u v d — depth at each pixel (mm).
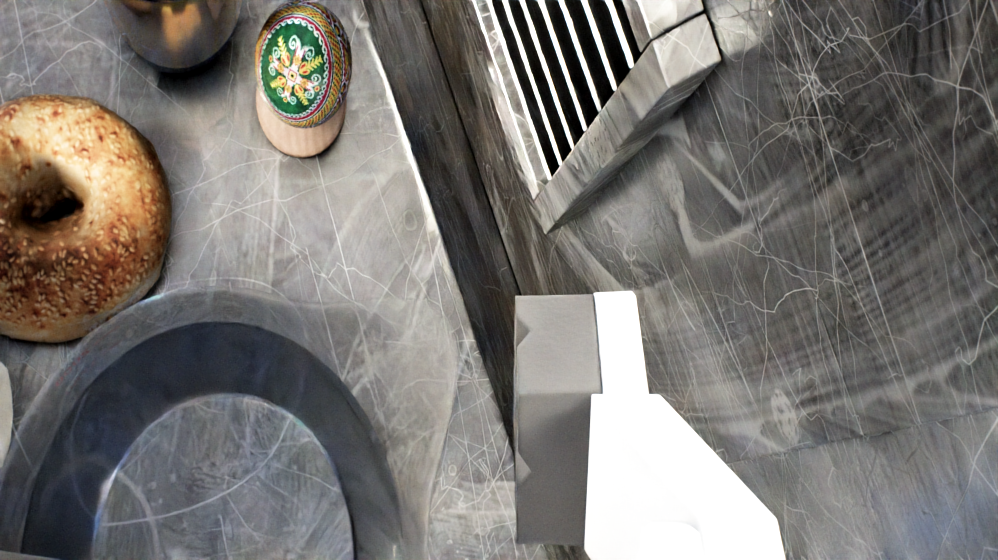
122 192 602
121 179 602
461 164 742
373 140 657
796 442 411
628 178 483
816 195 350
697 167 419
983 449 315
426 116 791
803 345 385
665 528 130
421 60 758
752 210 390
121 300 608
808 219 358
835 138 331
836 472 397
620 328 153
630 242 502
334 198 650
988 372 298
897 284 324
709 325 451
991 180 275
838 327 361
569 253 584
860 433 368
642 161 464
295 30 572
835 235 346
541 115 523
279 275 641
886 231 321
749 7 353
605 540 150
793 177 359
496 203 693
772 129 362
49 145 598
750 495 134
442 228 848
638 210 483
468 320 655
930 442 338
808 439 402
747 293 412
